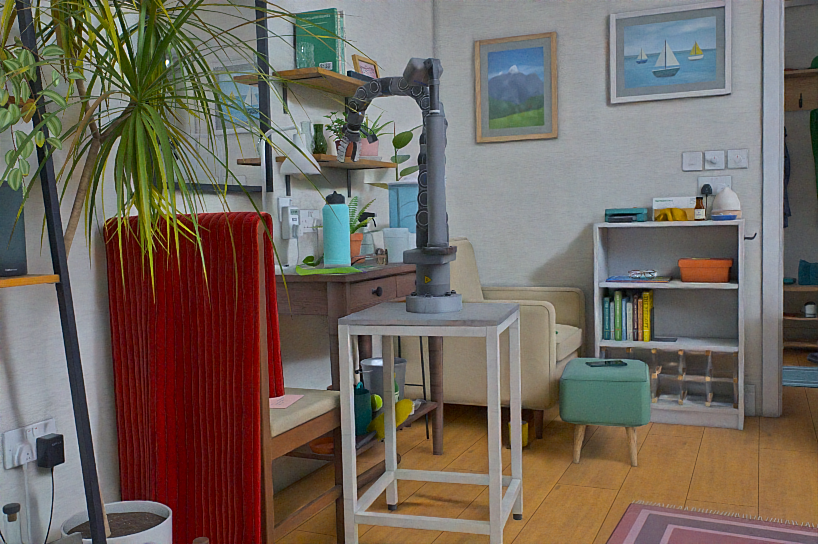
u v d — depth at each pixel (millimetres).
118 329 2097
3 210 1539
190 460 2034
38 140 1534
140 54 1822
